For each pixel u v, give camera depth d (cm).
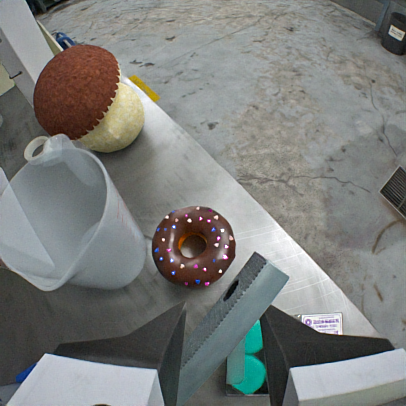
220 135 154.2
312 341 7.4
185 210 30.2
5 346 26.5
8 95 51.4
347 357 6.3
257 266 10.8
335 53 191.5
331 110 159.6
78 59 26.2
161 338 8.3
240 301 10.1
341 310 26.8
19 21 32.9
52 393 5.1
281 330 8.5
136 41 215.5
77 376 5.8
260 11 231.6
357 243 118.5
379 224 121.8
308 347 7.1
